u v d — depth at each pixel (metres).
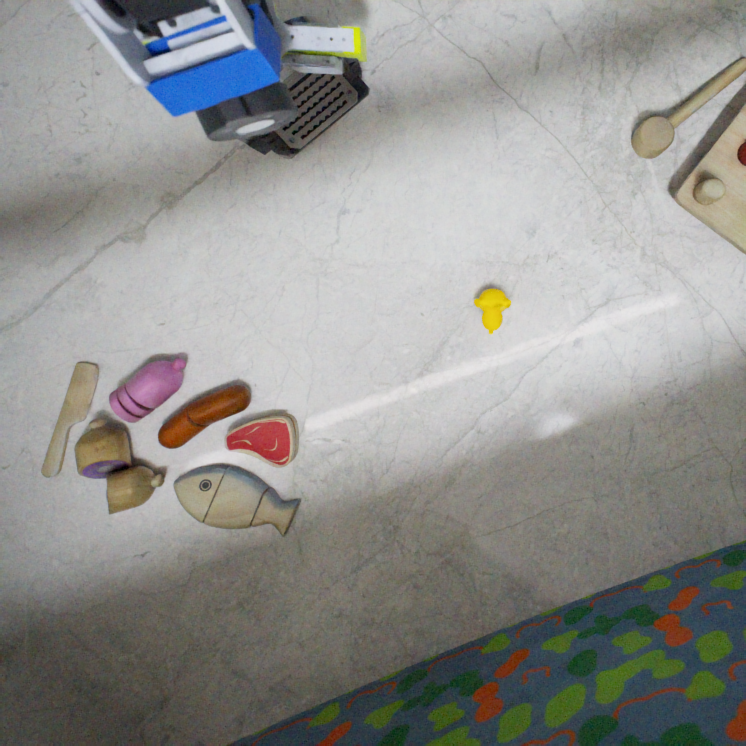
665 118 0.741
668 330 0.765
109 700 0.730
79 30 0.779
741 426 0.759
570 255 0.769
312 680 0.733
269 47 0.450
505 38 0.787
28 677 0.731
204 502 0.730
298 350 0.757
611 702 0.563
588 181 0.776
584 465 0.753
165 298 0.759
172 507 0.743
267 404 0.752
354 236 0.767
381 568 0.742
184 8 0.409
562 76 0.785
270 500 0.731
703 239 0.773
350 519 0.745
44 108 0.772
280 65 0.459
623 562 0.746
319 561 0.741
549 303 0.765
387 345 0.759
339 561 0.742
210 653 0.734
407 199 0.771
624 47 0.788
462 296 0.764
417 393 0.755
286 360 0.756
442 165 0.775
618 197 0.775
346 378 0.755
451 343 0.760
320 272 0.764
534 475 0.751
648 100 0.784
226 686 0.732
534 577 0.743
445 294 0.764
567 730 0.550
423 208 0.771
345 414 0.753
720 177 0.727
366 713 0.680
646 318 0.766
